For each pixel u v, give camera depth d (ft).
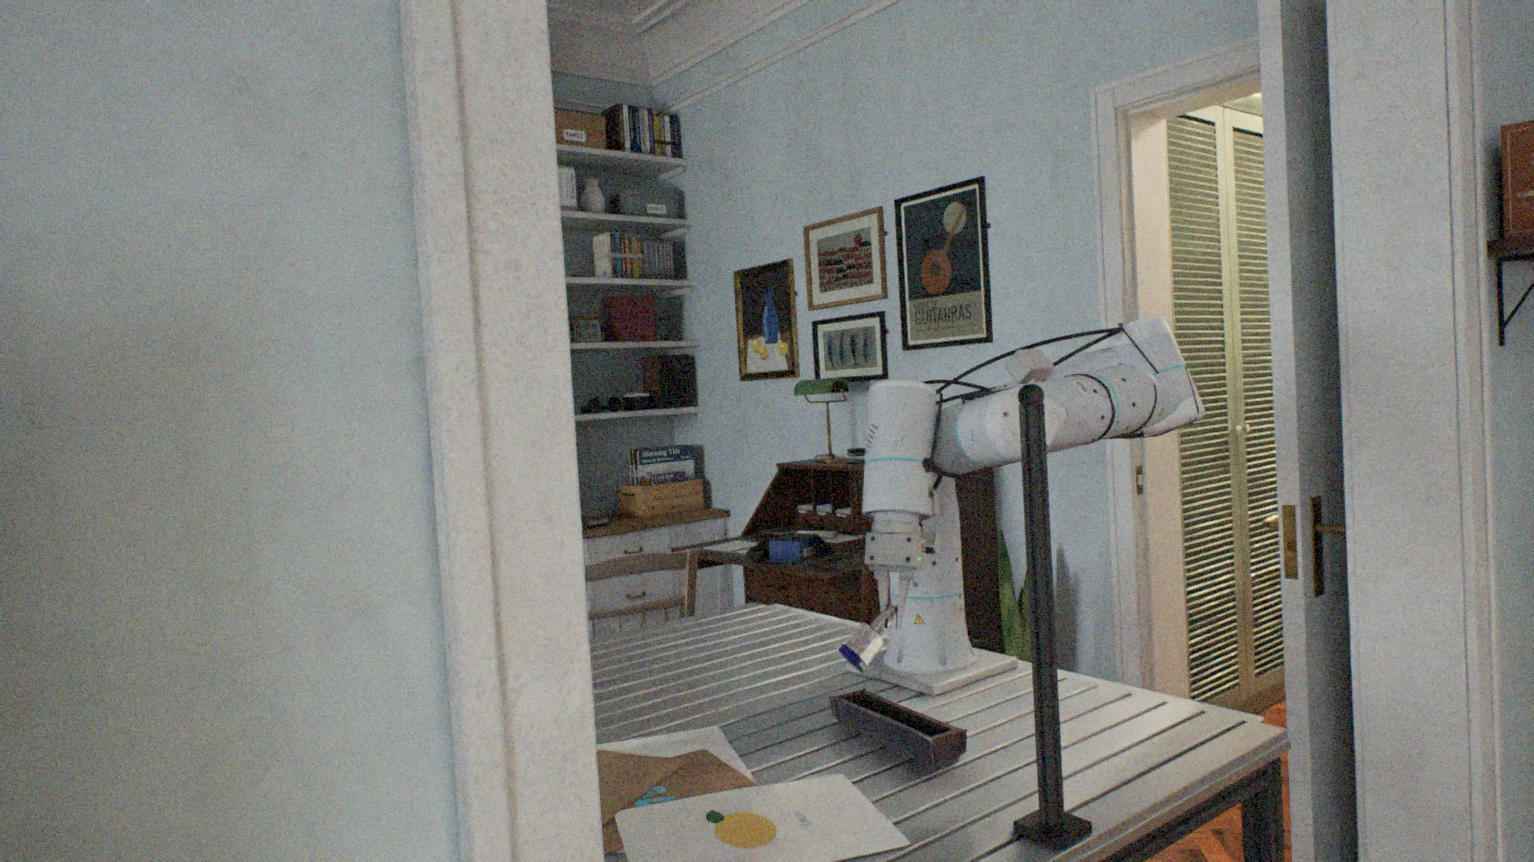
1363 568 5.255
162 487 1.435
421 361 1.672
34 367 1.342
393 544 1.641
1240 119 11.600
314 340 1.566
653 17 14.877
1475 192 4.917
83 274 1.378
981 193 10.902
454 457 1.627
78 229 1.375
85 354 1.378
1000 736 4.341
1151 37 9.249
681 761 4.230
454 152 1.631
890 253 12.181
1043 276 10.403
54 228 1.358
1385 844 5.264
